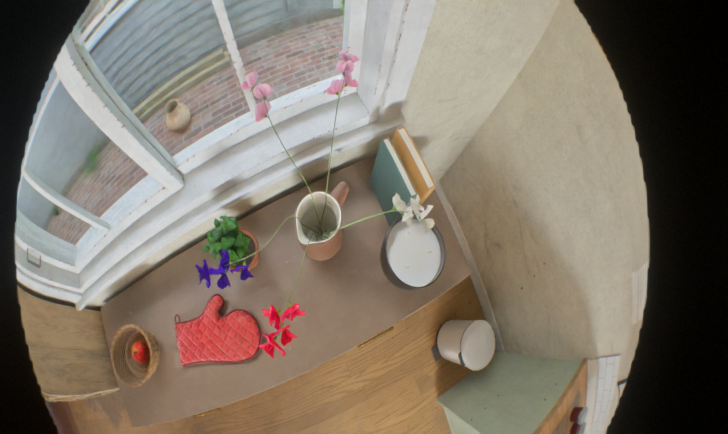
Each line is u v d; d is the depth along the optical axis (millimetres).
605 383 380
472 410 1038
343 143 635
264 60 1964
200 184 576
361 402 1403
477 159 1141
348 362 1457
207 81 1927
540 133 680
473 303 1528
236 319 652
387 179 622
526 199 889
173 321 671
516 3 314
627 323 281
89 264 527
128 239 545
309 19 2043
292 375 648
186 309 680
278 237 729
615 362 330
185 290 692
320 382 1429
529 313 1043
